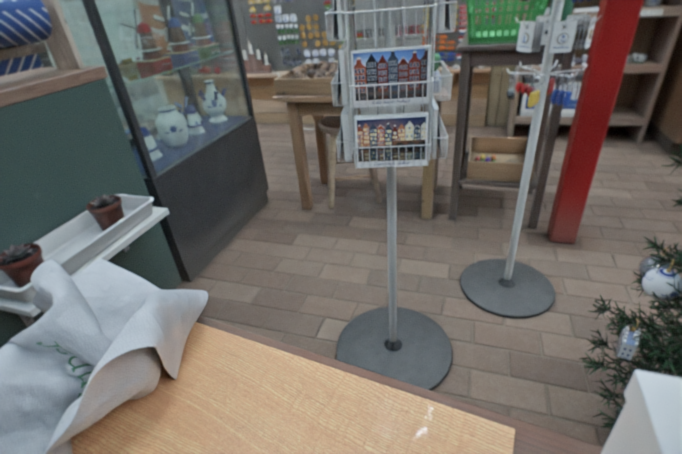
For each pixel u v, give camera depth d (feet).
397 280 5.257
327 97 5.799
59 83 3.389
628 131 8.926
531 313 4.506
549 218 6.231
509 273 4.813
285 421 1.277
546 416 3.523
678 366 2.455
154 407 1.362
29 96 3.173
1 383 1.176
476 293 4.850
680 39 7.723
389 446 1.181
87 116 3.663
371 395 1.331
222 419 1.302
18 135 3.124
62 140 3.463
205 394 1.389
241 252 6.155
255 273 5.653
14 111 3.080
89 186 3.753
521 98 9.172
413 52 2.401
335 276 5.440
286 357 1.498
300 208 7.197
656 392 0.731
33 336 1.268
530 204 6.640
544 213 6.369
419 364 4.026
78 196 3.657
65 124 3.474
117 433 1.292
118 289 1.702
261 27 10.533
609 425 2.272
